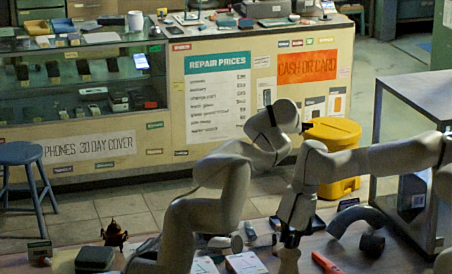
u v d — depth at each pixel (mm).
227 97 5320
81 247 2643
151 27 5114
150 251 2670
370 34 8497
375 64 7691
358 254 2696
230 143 2211
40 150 4742
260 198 5197
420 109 2574
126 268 2012
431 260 2640
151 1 8267
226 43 5193
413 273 2587
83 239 4745
